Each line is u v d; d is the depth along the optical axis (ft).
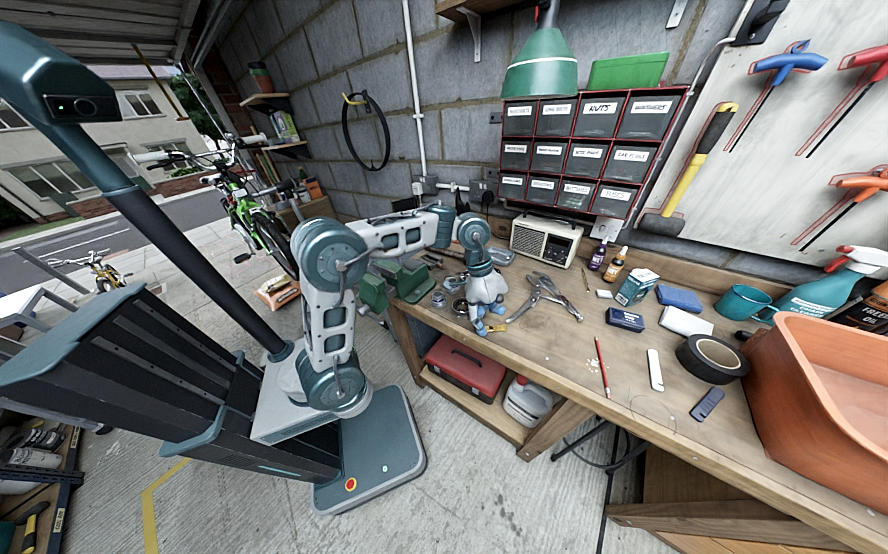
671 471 2.268
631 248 2.350
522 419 3.131
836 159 1.190
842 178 1.213
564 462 3.330
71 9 2.830
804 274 1.622
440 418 4.046
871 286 1.423
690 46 1.357
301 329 6.067
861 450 0.751
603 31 1.560
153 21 3.519
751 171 1.449
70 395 0.816
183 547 2.741
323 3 2.732
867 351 1.100
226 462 1.529
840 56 1.003
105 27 3.388
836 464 0.834
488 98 2.356
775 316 1.242
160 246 1.218
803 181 1.320
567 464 3.304
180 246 1.282
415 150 3.388
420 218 1.197
